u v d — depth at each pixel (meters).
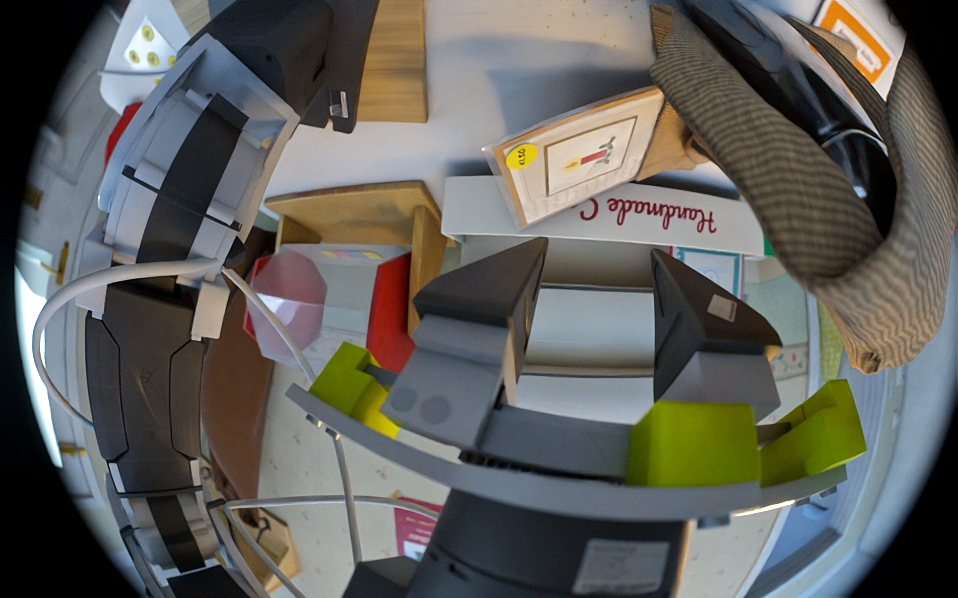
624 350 0.307
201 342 0.069
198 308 0.065
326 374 0.070
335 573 0.348
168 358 0.051
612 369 0.301
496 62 0.146
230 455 0.333
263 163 0.091
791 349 0.390
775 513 0.255
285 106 0.094
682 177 0.235
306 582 0.323
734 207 0.213
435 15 0.109
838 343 0.594
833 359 0.606
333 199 0.323
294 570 0.317
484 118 0.203
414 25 0.109
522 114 0.195
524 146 0.140
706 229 0.219
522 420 0.051
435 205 0.355
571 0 0.093
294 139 0.214
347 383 0.068
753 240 0.209
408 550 0.378
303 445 0.466
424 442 0.453
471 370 0.057
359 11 0.087
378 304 0.276
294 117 0.101
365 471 0.443
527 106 0.186
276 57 0.066
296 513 0.410
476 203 0.253
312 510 0.414
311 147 0.231
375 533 0.395
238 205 0.071
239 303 0.416
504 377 0.061
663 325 0.073
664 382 0.062
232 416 0.363
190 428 0.057
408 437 0.458
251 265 0.462
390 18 0.101
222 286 0.076
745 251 0.211
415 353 0.062
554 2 0.096
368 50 0.123
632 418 0.304
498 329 0.061
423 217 0.338
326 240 0.496
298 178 0.290
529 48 0.132
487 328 0.061
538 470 0.051
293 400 0.055
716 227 0.217
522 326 0.074
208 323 0.070
